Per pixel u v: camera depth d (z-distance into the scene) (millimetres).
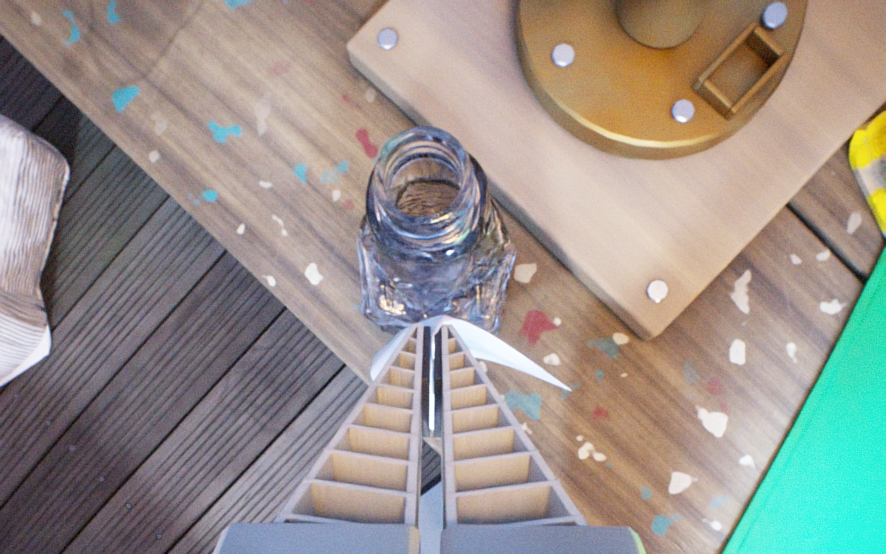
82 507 1153
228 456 1130
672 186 275
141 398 1135
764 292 292
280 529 85
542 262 298
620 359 298
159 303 1123
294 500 97
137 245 1120
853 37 266
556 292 298
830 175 287
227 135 304
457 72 278
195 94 303
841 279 289
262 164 303
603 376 299
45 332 1131
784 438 295
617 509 302
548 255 297
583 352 299
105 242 1124
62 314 1138
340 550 82
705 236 275
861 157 281
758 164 272
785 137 270
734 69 255
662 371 297
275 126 302
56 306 1136
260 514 1133
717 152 273
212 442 1131
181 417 1135
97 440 1144
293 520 93
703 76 248
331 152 301
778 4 250
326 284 305
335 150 301
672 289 277
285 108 301
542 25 259
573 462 302
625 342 297
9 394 1150
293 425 1120
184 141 305
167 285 1120
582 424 300
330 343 306
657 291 276
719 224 274
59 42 306
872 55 266
